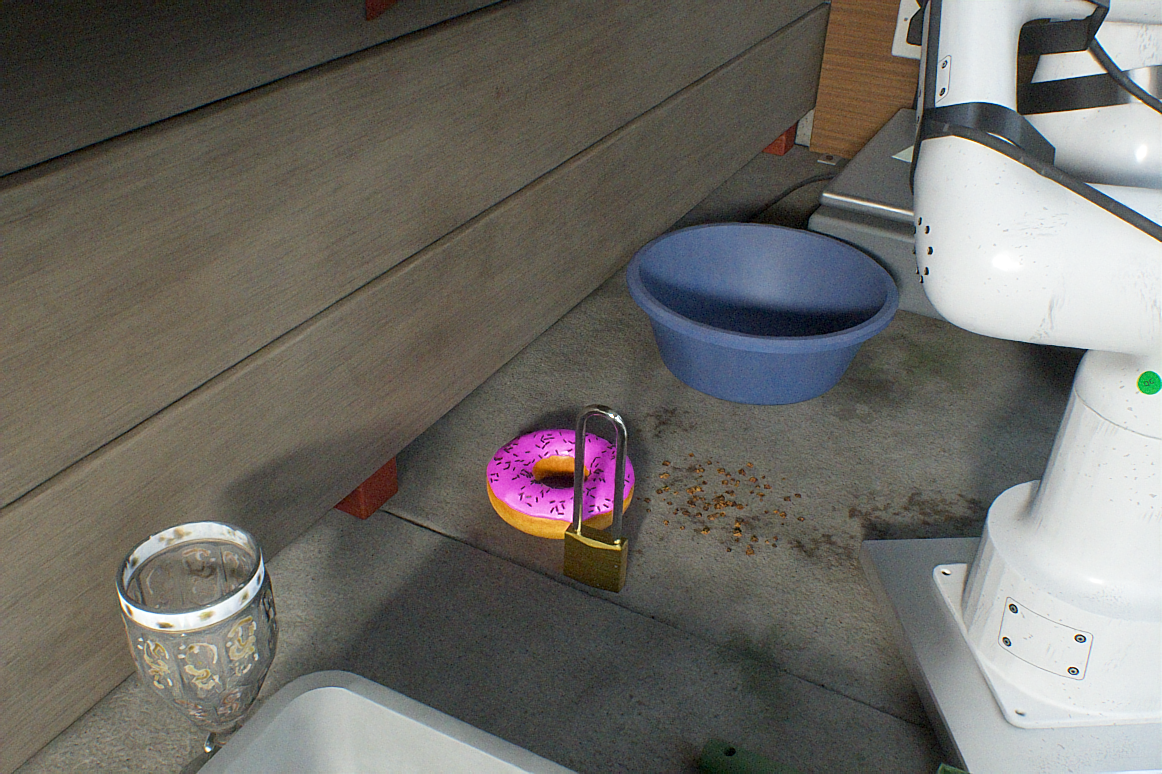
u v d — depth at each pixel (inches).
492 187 29.00
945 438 33.93
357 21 22.32
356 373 25.81
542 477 30.93
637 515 30.17
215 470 22.32
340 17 21.83
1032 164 19.58
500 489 29.09
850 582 28.14
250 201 21.02
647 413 34.56
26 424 17.84
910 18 49.16
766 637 26.36
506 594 27.32
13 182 16.65
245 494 23.39
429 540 28.98
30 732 19.83
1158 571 22.50
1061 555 23.10
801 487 31.53
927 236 20.72
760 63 45.60
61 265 17.58
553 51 29.87
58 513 18.98
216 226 20.40
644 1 34.10
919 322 40.40
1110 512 21.92
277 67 20.66
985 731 23.22
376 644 25.73
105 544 20.17
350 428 26.23
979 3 21.20
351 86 22.72
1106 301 19.44
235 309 21.49
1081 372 21.95
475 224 28.89
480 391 35.32
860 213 40.19
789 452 33.00
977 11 21.15
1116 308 19.47
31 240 16.96
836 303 38.48
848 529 29.97
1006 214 19.58
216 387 21.72
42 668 19.65
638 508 30.44
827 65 53.25
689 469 32.09
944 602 26.58
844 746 23.65
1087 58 26.63
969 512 30.80
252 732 18.12
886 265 39.44
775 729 23.98
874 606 27.41
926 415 35.02
